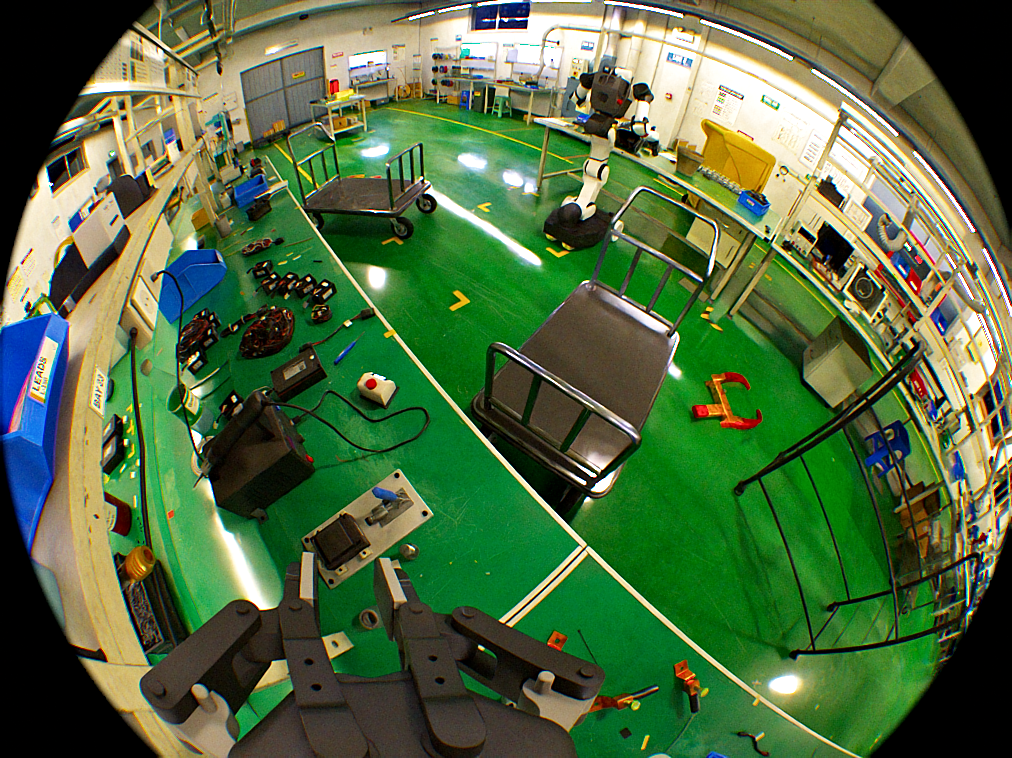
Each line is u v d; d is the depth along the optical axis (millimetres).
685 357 1968
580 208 2279
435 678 56
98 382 135
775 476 1522
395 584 105
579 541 572
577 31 3456
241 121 4259
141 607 201
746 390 1877
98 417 124
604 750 307
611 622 481
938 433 902
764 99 2334
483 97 5246
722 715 320
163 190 413
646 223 3005
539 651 79
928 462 1644
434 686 53
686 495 1440
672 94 3187
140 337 275
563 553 557
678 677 401
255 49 2898
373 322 825
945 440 843
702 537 1315
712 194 1890
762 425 1727
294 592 81
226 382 662
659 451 1571
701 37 2170
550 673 68
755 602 1093
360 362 749
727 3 1453
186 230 1143
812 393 1961
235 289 862
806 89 1699
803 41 1123
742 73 2286
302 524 518
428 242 2370
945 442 834
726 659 927
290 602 69
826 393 1817
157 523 399
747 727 276
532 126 5043
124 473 420
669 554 1267
